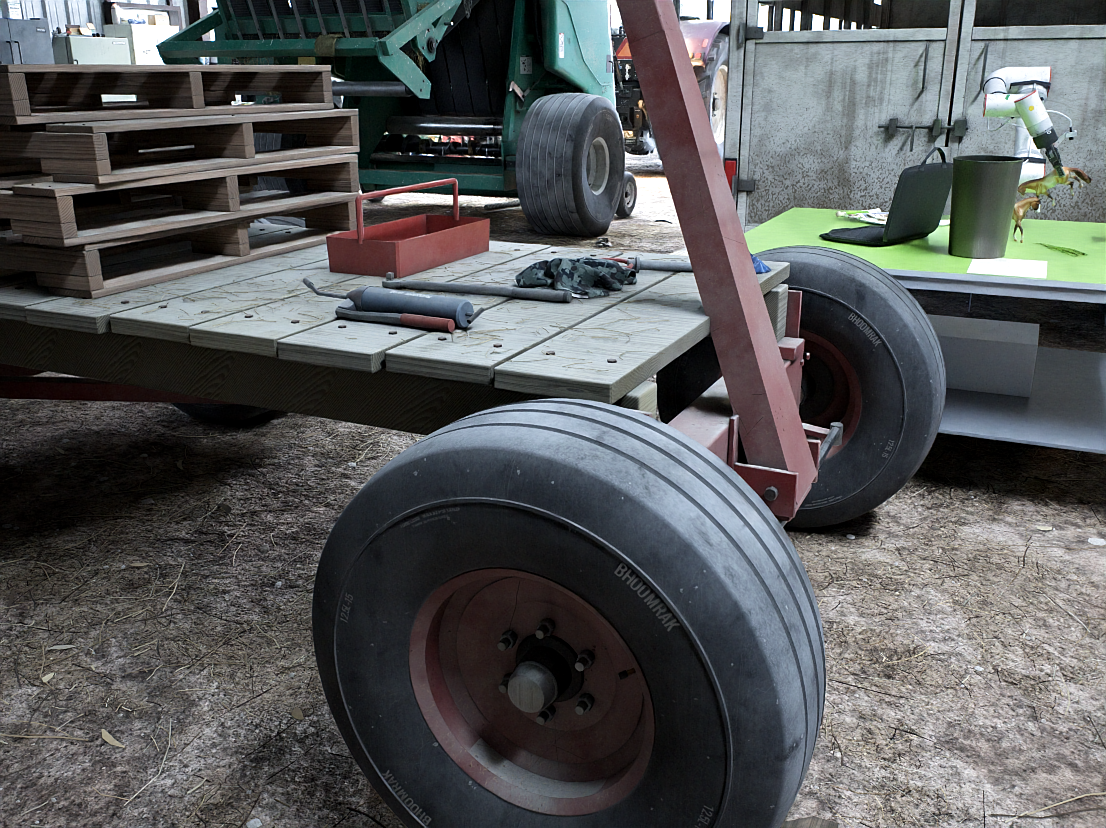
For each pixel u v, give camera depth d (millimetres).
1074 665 2316
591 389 1677
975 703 2178
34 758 2015
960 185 3122
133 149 2814
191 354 2158
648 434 1462
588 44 8650
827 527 3018
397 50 6683
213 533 2994
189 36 7499
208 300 2271
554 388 1707
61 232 2189
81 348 2304
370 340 1929
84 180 2247
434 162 9559
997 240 3139
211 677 2283
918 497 3226
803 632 1400
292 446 3686
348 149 3057
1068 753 2018
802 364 2686
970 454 3581
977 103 4470
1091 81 4262
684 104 2018
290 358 1928
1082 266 3043
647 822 1453
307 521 3071
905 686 2239
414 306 2032
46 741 2067
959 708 2162
